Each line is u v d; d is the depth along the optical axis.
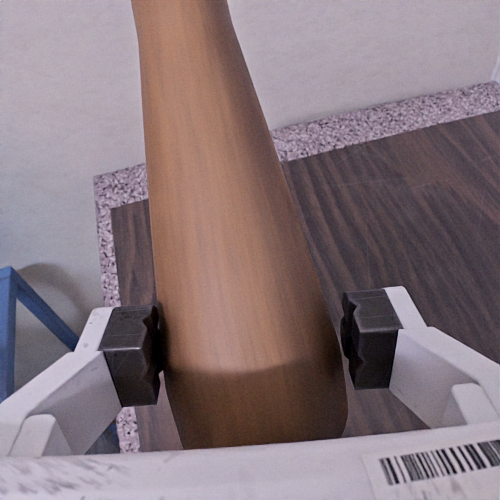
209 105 0.105
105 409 0.092
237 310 0.094
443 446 0.056
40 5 0.360
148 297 0.411
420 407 0.090
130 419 0.347
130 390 0.095
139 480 0.054
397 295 0.099
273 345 0.093
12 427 0.070
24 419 0.072
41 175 0.503
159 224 0.105
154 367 0.099
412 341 0.086
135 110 0.474
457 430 0.058
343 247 0.430
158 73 0.109
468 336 0.368
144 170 0.512
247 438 0.090
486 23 0.510
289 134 0.532
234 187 0.100
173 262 0.101
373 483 0.051
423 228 0.437
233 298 0.094
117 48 0.413
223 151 0.102
